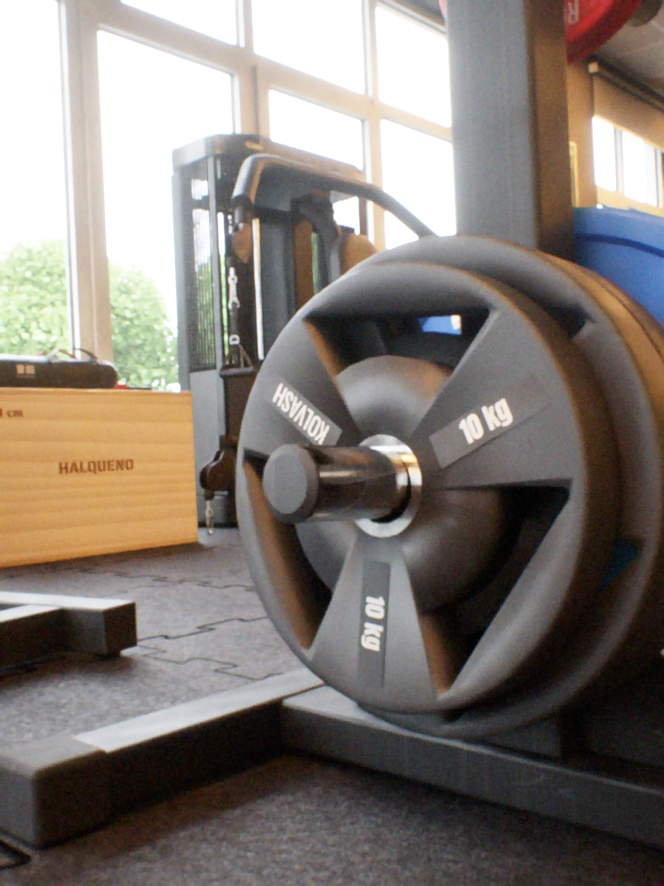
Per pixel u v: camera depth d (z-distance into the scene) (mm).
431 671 575
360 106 4958
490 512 548
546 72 705
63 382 2843
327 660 637
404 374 595
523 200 698
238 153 3534
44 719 1061
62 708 1104
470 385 559
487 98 717
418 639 583
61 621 1366
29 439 2652
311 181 3670
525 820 722
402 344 650
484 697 552
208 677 1225
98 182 3731
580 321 757
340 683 628
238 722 855
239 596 1890
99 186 3734
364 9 5082
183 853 690
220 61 4234
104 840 720
